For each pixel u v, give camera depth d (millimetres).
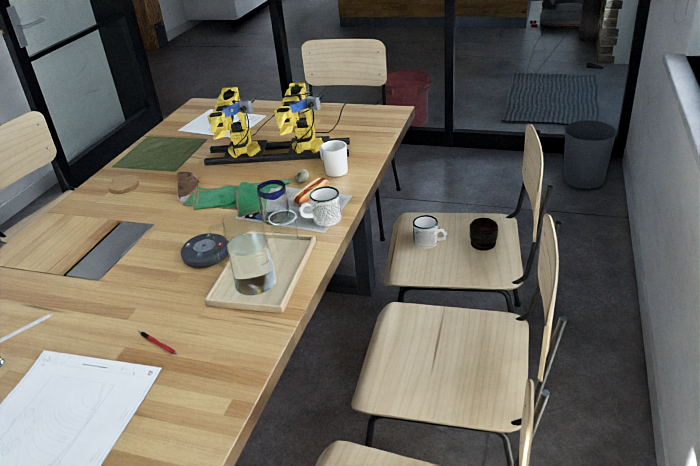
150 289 1584
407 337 1772
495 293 2597
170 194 1996
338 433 2065
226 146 2223
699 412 1531
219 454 1146
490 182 3367
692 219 1803
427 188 3366
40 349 1424
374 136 2237
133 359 1374
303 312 1463
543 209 1772
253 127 2391
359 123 2343
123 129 3891
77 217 1921
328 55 3018
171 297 1549
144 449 1167
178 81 5166
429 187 3373
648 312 2298
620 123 3378
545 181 3331
